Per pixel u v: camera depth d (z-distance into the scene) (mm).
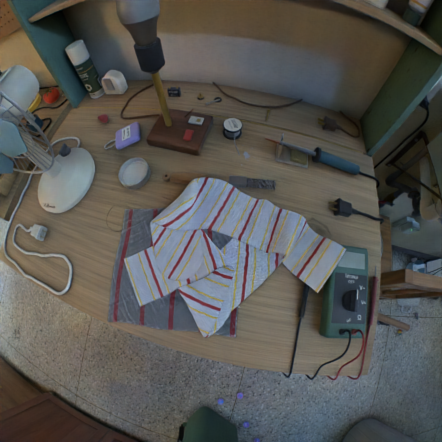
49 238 340
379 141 349
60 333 1022
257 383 938
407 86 242
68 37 343
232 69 423
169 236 332
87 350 996
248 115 431
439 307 978
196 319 277
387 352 928
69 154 371
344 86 371
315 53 327
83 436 620
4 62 407
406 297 546
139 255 324
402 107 264
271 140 369
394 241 1052
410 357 885
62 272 317
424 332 932
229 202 352
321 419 818
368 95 363
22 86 198
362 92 364
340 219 342
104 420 829
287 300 299
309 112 437
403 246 1079
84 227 347
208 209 346
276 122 423
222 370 972
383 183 633
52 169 326
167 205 358
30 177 391
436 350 860
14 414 480
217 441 614
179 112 409
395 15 160
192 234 329
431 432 586
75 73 422
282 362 265
